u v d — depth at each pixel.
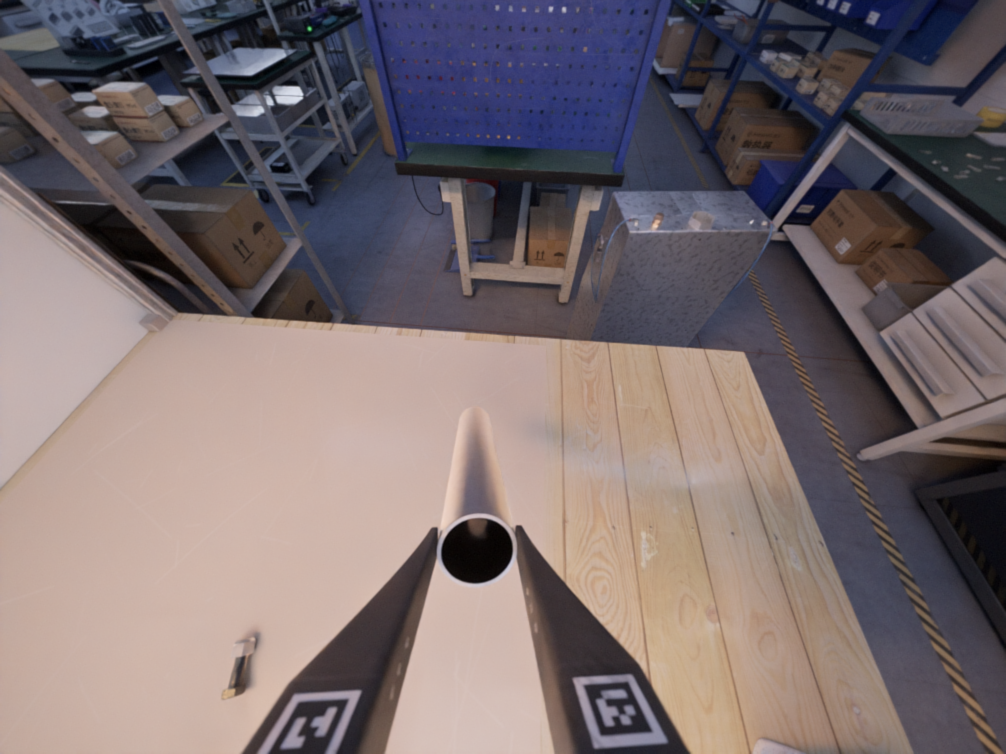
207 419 0.565
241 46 3.830
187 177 2.784
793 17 2.869
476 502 0.161
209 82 0.907
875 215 1.636
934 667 1.013
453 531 0.187
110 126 0.862
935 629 1.067
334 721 0.062
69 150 0.656
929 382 1.151
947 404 1.121
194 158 2.990
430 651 0.392
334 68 4.633
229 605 0.416
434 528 0.160
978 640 1.051
